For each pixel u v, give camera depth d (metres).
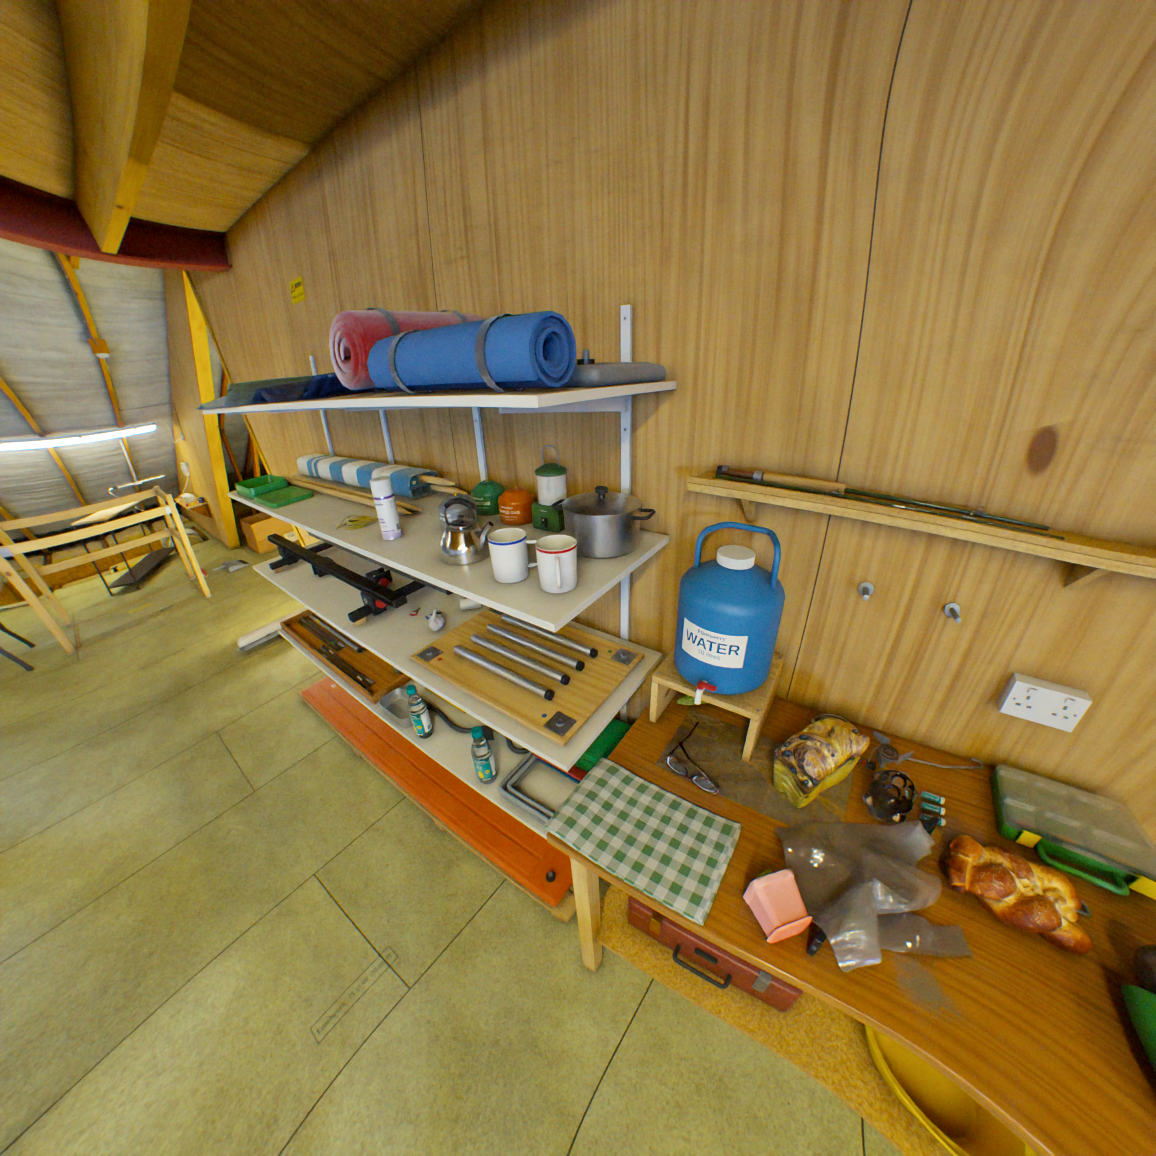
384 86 1.042
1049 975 0.519
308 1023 0.983
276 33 0.861
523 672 1.196
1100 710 0.697
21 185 1.427
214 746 1.892
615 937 1.028
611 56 0.731
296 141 1.249
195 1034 0.957
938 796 0.797
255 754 1.871
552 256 1.001
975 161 0.532
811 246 0.709
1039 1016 0.485
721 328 0.862
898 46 0.528
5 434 3.082
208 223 1.775
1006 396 0.630
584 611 1.427
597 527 0.958
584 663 1.203
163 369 3.492
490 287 1.137
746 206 0.738
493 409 1.308
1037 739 0.784
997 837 0.708
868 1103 0.699
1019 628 0.743
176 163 1.290
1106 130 0.469
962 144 0.533
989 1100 0.430
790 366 0.819
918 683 0.904
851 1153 0.789
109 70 0.860
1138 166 0.467
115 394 3.283
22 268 2.308
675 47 0.671
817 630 1.001
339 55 0.920
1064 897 0.564
